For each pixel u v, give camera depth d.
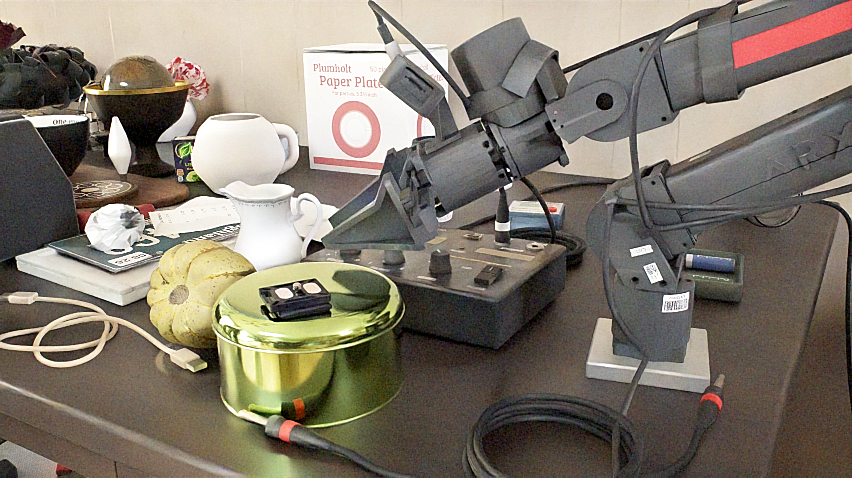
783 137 0.514
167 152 1.511
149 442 0.523
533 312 0.692
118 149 1.172
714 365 0.614
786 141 0.514
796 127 0.510
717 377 0.578
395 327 0.561
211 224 0.948
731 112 1.146
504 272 0.677
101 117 1.255
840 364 1.161
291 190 0.804
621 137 0.552
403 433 0.525
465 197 0.602
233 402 0.552
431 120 0.591
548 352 0.641
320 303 0.539
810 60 0.496
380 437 0.521
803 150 0.512
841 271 1.126
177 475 0.513
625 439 0.489
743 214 0.519
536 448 0.506
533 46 0.575
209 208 1.016
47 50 1.666
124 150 1.177
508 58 0.572
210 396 0.579
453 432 0.526
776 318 0.701
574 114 0.553
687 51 0.522
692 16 0.505
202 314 0.607
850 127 0.497
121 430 0.538
